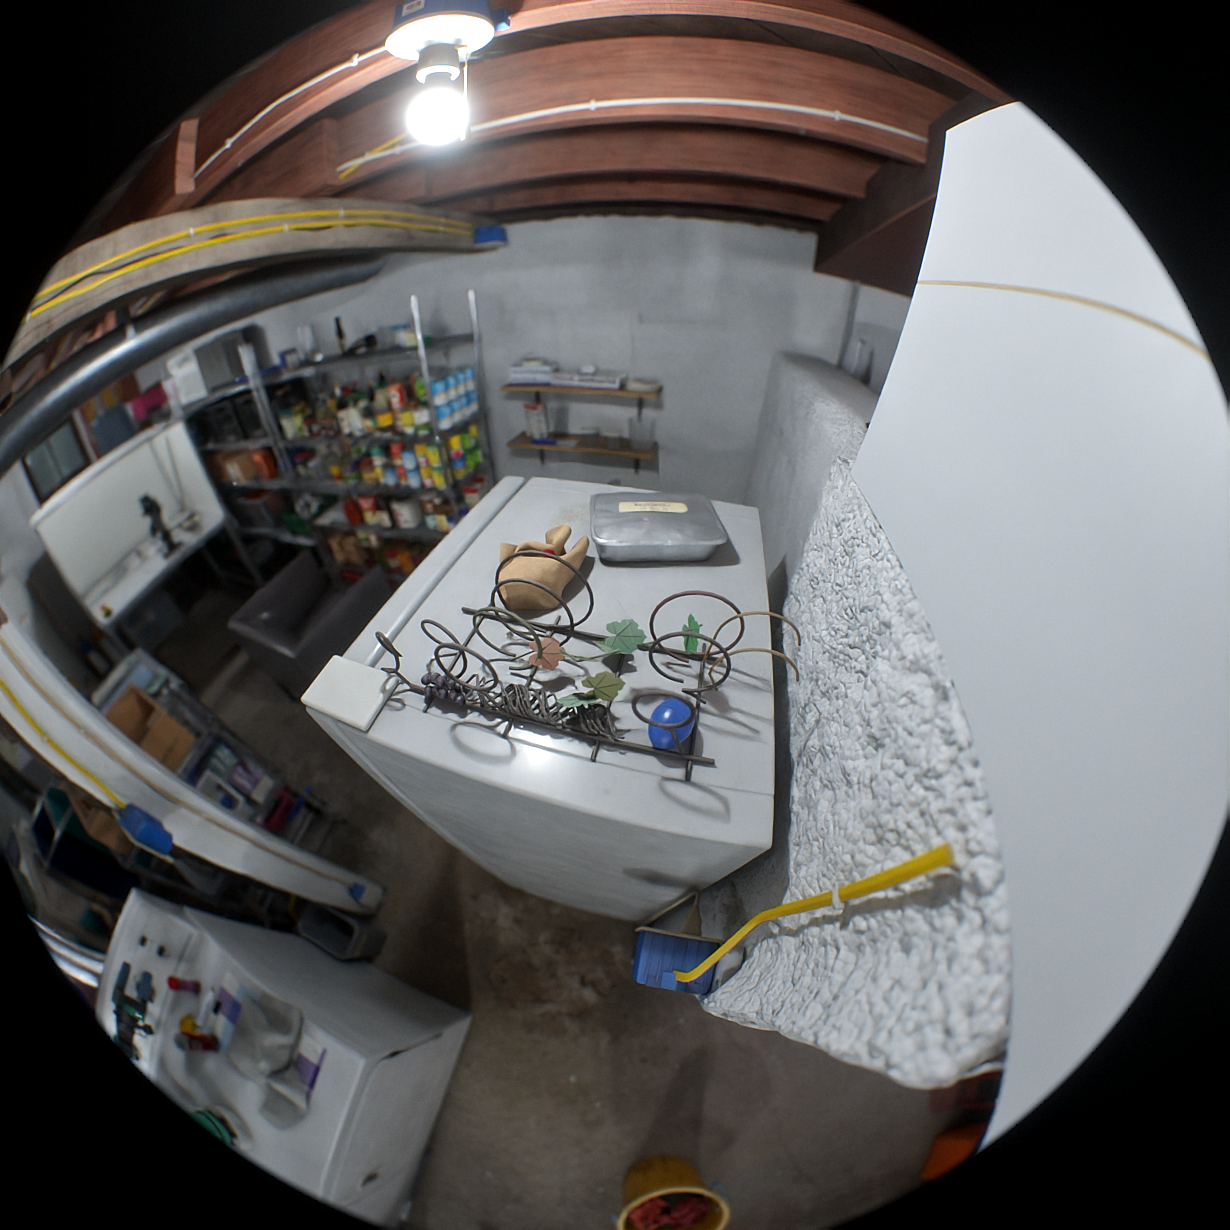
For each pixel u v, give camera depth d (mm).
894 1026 108
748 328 1367
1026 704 131
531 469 2103
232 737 1000
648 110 387
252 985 479
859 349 1159
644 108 385
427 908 1368
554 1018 1086
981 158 102
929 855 152
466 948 1265
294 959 754
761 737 412
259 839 782
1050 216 72
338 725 411
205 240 351
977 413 187
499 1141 674
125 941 321
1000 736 143
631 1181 516
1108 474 89
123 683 1101
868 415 656
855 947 201
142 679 1136
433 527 1989
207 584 2925
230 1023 383
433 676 425
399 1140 455
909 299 1066
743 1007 267
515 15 121
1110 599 89
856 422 618
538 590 525
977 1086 513
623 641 421
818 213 871
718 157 627
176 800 542
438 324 1614
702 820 347
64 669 1336
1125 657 78
